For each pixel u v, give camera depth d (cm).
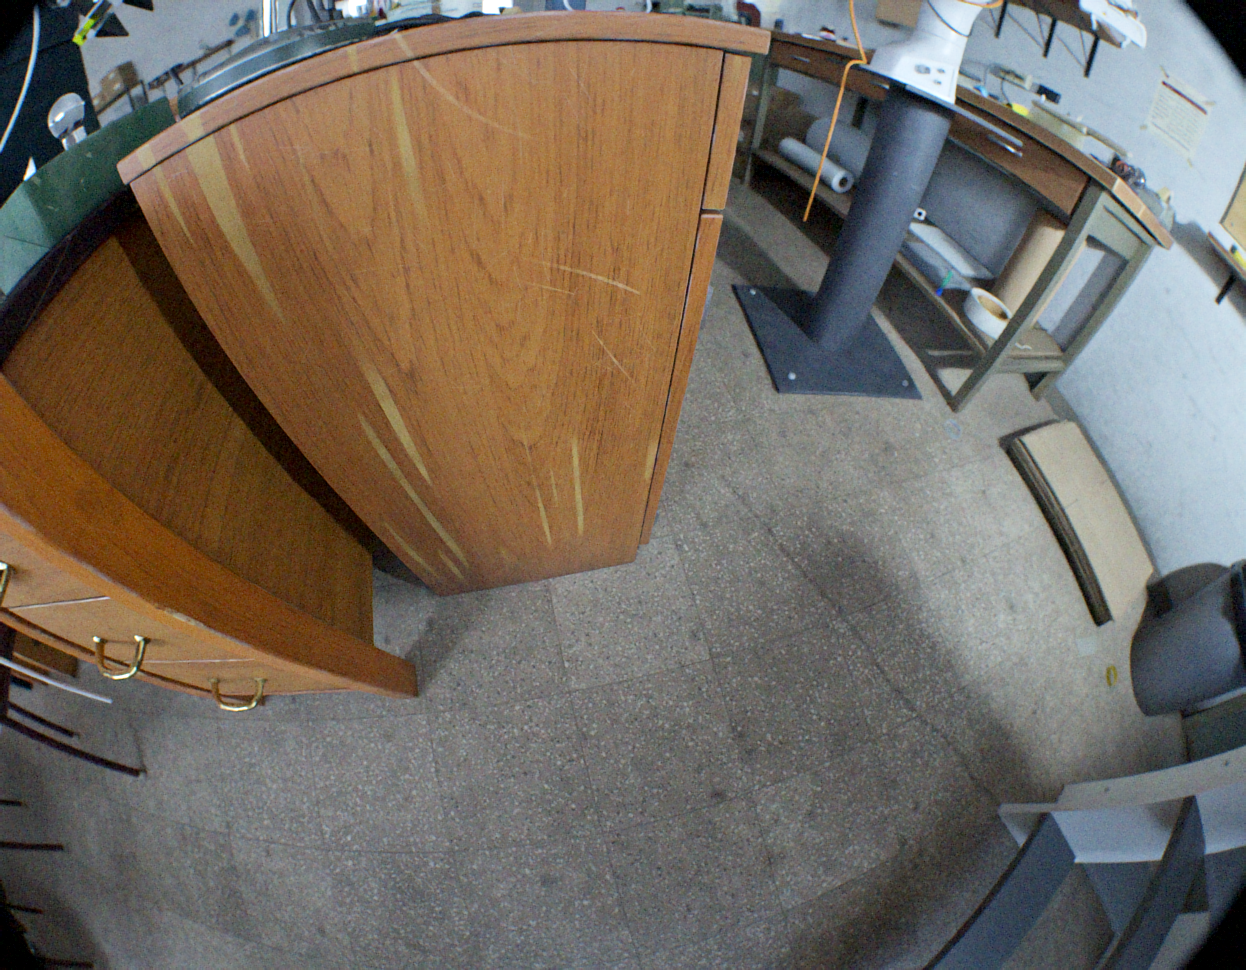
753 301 125.1
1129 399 78.3
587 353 36.1
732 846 54.7
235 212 17.1
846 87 98.5
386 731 62.7
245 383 37.1
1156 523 71.4
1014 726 60.7
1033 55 53.6
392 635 71.9
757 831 55.9
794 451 96.4
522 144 20.2
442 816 55.9
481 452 44.0
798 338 116.7
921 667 69.9
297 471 47.4
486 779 60.0
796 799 58.5
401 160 19.0
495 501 52.6
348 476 41.6
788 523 86.6
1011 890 31.3
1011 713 62.4
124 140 12.0
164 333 23.7
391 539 54.7
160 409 23.7
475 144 19.5
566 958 43.1
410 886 48.1
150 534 20.0
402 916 44.5
